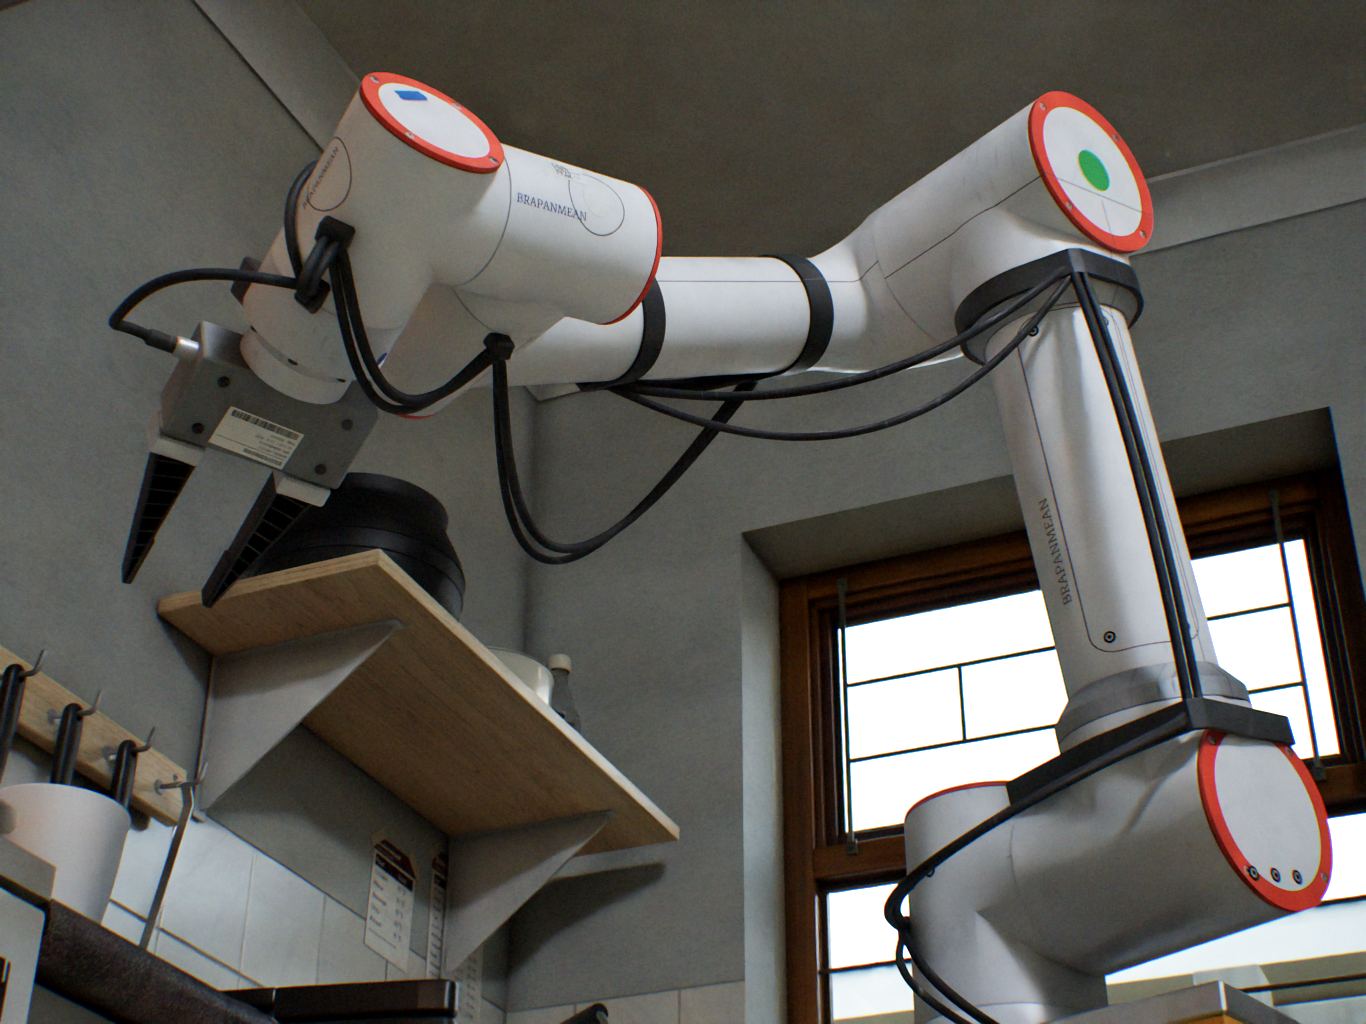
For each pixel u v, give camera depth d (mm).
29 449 2234
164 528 2431
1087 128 1403
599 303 1156
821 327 1411
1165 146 3062
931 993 1281
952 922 1288
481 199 1083
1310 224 3059
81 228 2404
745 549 3196
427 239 1073
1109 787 1224
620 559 3257
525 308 1151
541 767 2709
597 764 2703
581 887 2998
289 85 2905
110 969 1219
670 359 1325
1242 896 1176
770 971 2921
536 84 2965
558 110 3009
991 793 1319
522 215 1099
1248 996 1016
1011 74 2941
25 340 2266
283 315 1091
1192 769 1188
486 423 3288
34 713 2107
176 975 1275
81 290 2379
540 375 1257
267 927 2455
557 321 1177
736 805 2963
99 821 1329
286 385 1115
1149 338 3072
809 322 1405
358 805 2698
